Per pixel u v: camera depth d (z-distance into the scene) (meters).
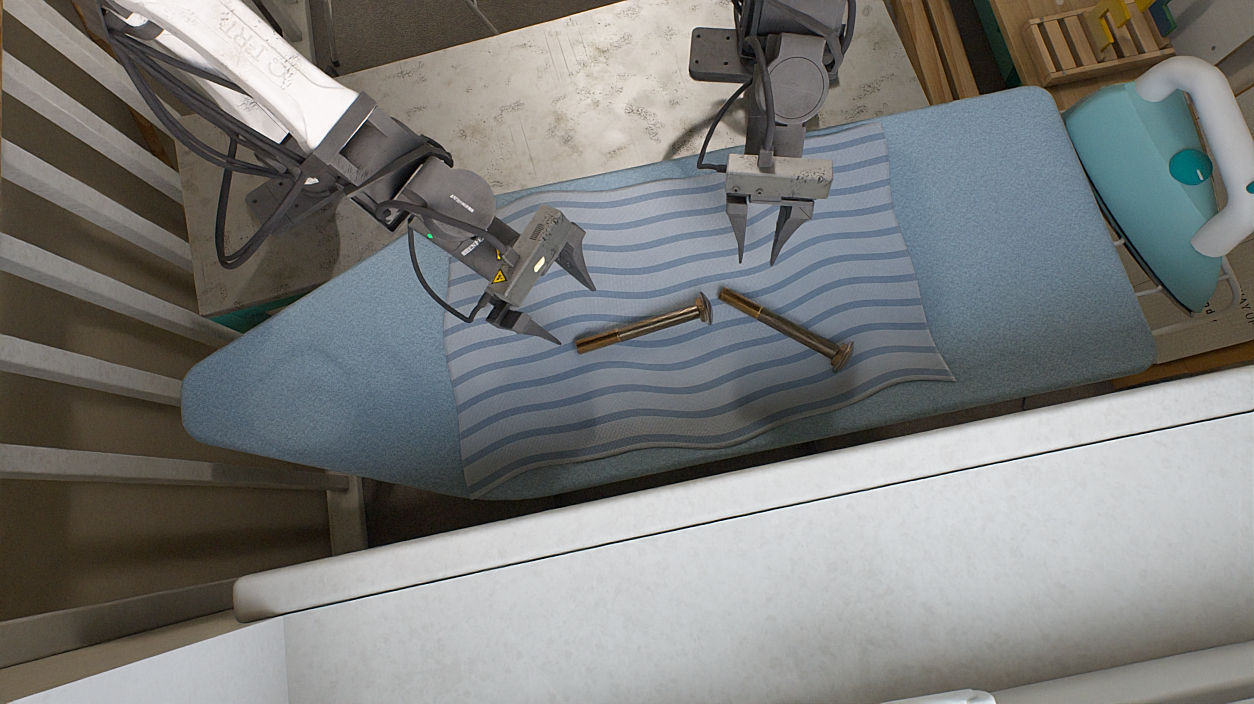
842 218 0.792
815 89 0.547
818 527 0.498
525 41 0.916
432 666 0.484
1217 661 0.443
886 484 0.507
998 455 0.507
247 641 0.449
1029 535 0.492
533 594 0.493
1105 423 0.510
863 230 0.787
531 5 1.922
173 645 0.427
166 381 1.014
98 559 1.920
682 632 0.484
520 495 0.729
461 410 0.750
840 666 0.475
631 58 0.904
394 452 0.743
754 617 0.484
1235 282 0.777
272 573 0.505
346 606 0.496
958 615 0.481
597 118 0.884
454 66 0.910
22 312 1.841
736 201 0.645
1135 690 0.423
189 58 0.593
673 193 0.806
